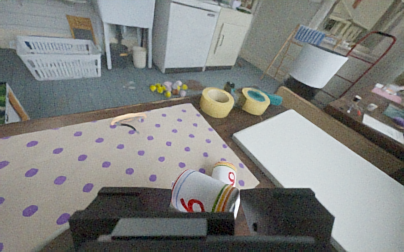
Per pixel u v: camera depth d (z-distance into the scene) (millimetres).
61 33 1865
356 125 758
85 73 1710
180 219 71
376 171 493
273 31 3138
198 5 1777
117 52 1833
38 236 213
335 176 427
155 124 419
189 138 413
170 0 1594
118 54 1847
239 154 419
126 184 288
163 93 1820
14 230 212
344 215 342
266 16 3182
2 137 296
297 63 965
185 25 1841
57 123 346
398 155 678
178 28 1817
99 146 330
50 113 1223
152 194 113
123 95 1608
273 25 3113
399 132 768
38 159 282
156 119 434
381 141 707
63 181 267
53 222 227
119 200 88
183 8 1706
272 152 432
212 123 486
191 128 443
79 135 337
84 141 330
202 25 1964
